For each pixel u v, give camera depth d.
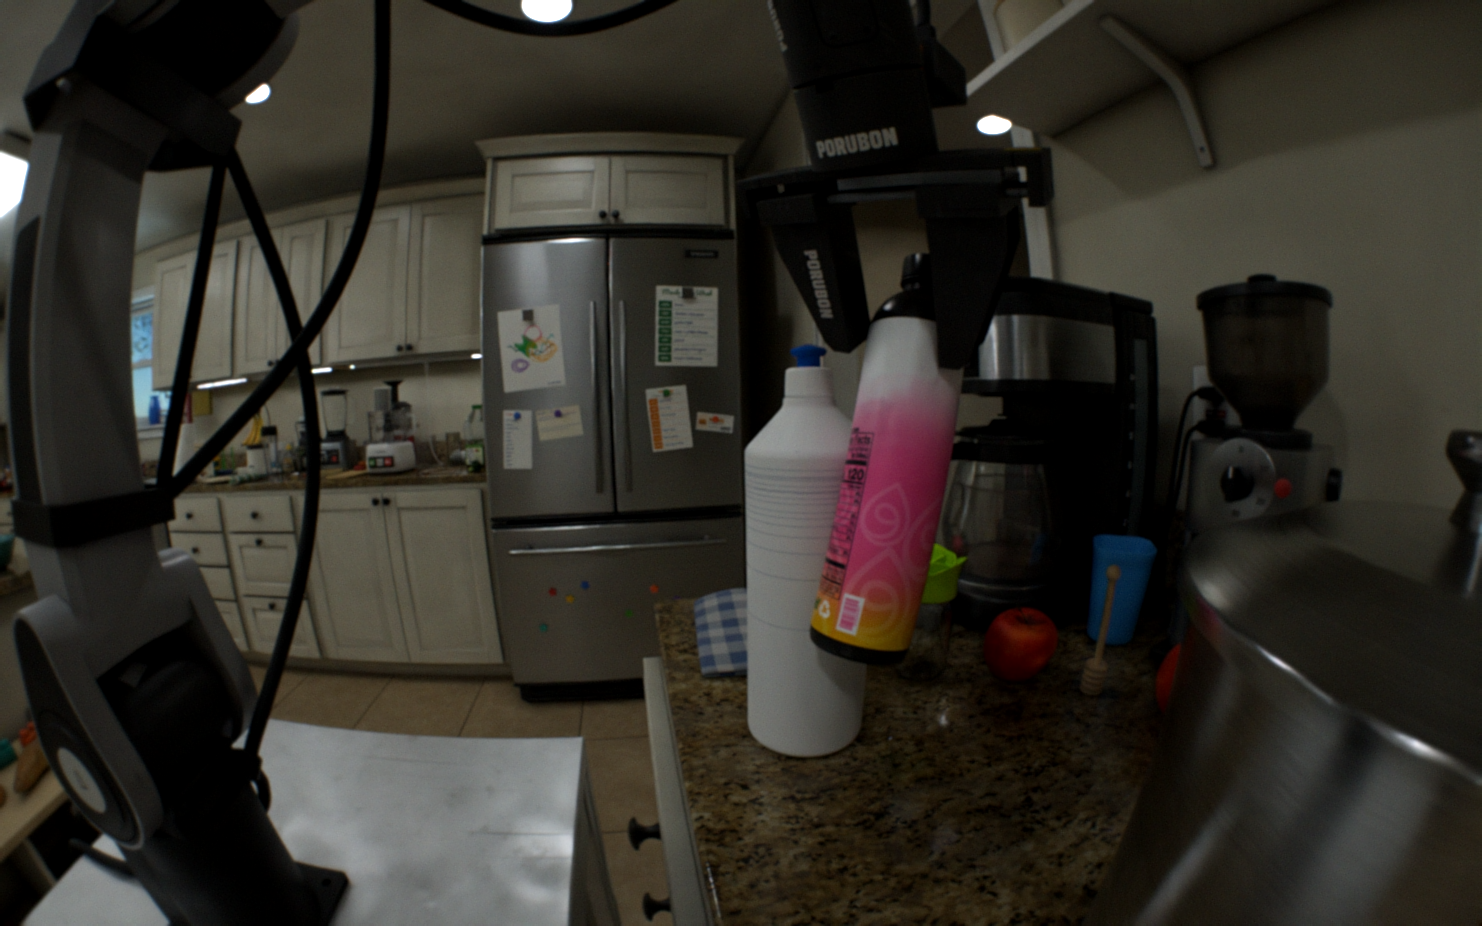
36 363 0.063
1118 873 0.083
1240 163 0.314
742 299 2.587
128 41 0.054
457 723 1.617
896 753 0.297
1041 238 0.665
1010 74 0.470
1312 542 0.059
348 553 1.749
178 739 0.098
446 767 0.273
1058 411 0.518
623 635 1.794
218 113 0.116
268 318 1.852
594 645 1.779
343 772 0.246
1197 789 0.059
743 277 2.575
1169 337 0.475
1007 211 0.160
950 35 1.258
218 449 0.139
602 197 1.792
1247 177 0.311
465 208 1.991
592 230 1.875
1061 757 0.256
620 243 1.650
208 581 1.611
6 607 0.314
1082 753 0.254
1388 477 0.194
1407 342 0.161
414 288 1.990
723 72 1.604
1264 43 0.213
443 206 1.970
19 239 0.052
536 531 1.702
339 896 0.149
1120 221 0.519
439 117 1.671
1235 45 0.252
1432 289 0.119
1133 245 0.507
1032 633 0.344
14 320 0.056
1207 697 0.065
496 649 1.897
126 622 0.094
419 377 2.336
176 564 0.131
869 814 0.243
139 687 0.093
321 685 1.713
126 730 0.077
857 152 0.170
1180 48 0.305
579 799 0.261
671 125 2.009
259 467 1.788
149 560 0.113
